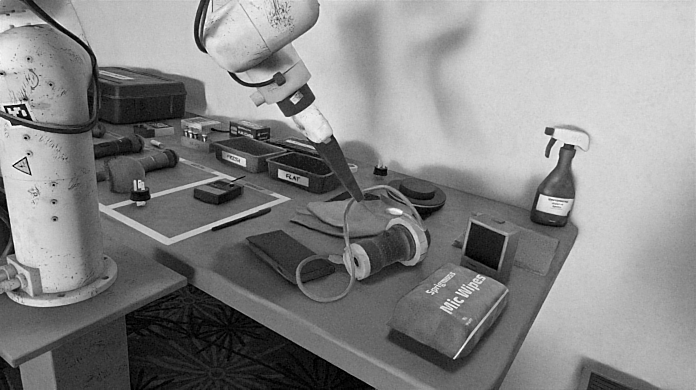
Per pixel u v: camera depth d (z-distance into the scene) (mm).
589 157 1078
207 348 1644
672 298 1053
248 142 1333
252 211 969
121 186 965
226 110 1717
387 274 783
